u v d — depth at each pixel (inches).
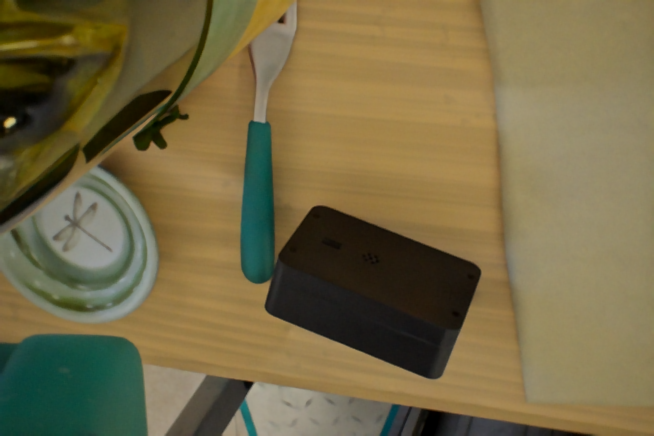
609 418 21.00
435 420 42.15
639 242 18.62
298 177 20.67
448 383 21.72
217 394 48.87
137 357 3.47
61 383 3.03
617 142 17.90
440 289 19.28
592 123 18.02
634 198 18.17
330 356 22.27
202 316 22.77
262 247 21.12
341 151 20.17
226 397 49.23
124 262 22.25
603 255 19.06
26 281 22.70
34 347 3.18
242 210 20.87
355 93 19.59
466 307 19.01
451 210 20.05
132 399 3.39
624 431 22.23
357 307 18.64
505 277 20.33
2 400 2.95
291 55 19.63
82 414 2.96
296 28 19.31
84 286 22.75
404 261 19.76
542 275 19.77
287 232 21.28
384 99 19.48
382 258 19.65
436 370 18.78
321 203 20.77
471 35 18.51
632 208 18.28
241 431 62.47
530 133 18.77
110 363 3.21
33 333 24.34
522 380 21.19
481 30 18.42
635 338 19.91
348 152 20.14
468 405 23.06
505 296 20.50
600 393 20.79
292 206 20.99
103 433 3.03
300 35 19.41
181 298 22.73
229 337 22.81
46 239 22.61
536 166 18.95
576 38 17.47
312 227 19.93
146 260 21.74
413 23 18.71
